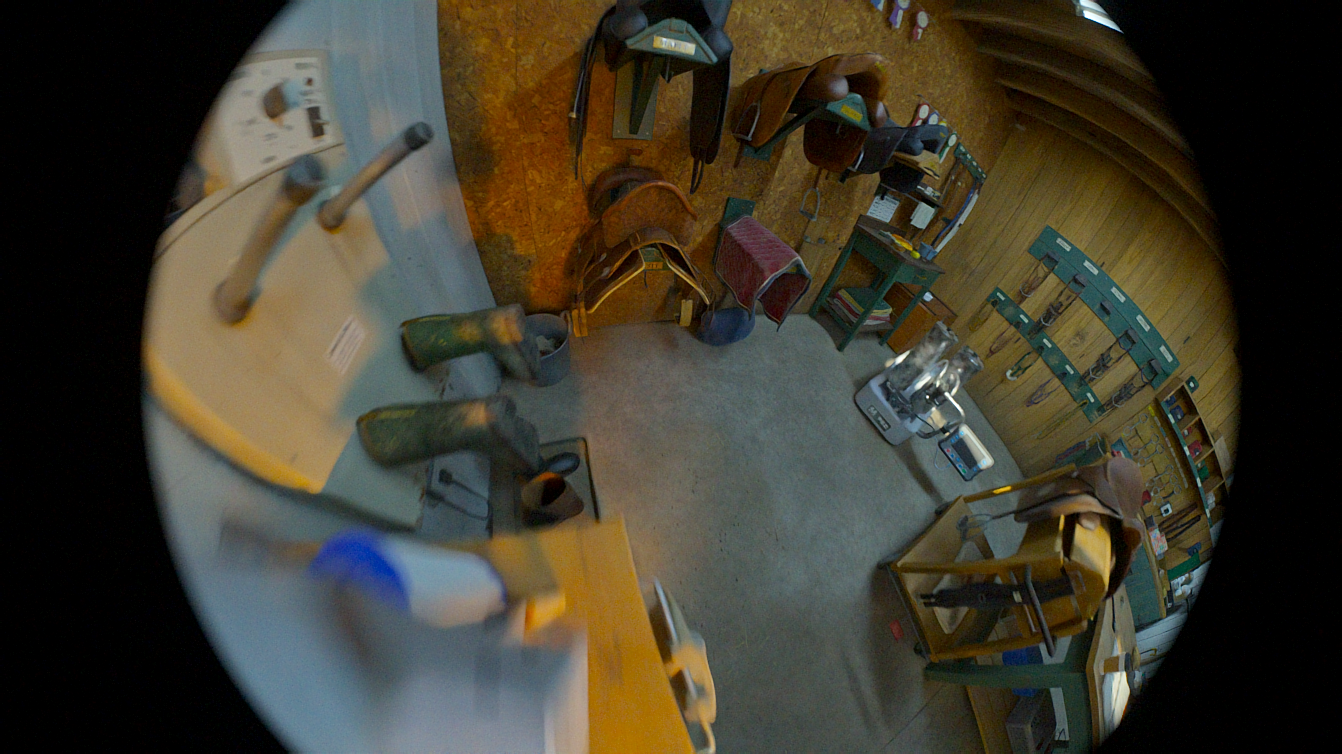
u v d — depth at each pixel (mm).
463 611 116
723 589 865
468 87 506
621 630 184
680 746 119
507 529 850
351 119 191
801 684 635
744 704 584
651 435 1244
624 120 806
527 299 1313
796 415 1471
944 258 2030
